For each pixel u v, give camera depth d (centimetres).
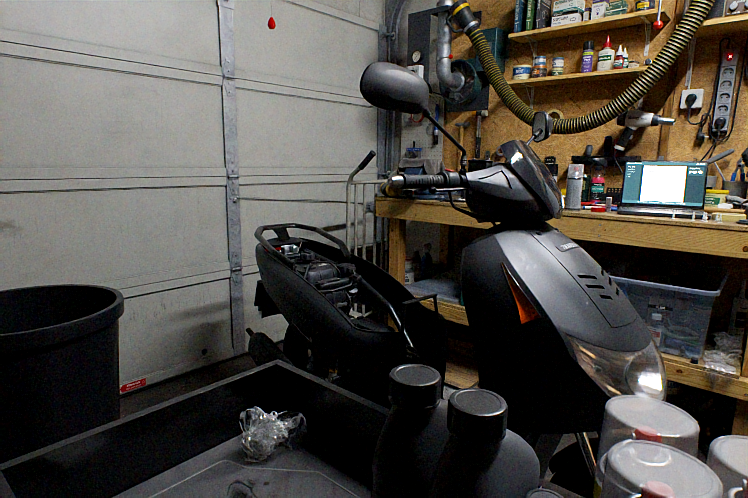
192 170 231.6
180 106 224.2
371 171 330.3
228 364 260.4
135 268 218.7
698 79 218.4
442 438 41.4
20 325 152.5
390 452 40.4
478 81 279.9
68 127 191.0
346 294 190.1
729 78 207.8
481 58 254.2
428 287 276.8
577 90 253.8
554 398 102.1
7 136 176.6
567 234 199.2
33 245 187.5
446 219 238.0
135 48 206.0
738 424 171.8
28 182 182.4
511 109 247.4
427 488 39.9
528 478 39.4
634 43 233.5
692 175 198.3
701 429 190.9
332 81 293.9
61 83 187.2
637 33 232.1
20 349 114.3
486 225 223.7
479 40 253.5
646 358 111.8
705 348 190.4
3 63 173.0
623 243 185.3
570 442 192.1
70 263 198.2
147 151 215.5
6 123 175.9
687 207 197.3
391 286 194.4
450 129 308.3
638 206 205.4
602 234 190.0
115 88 202.1
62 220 193.8
